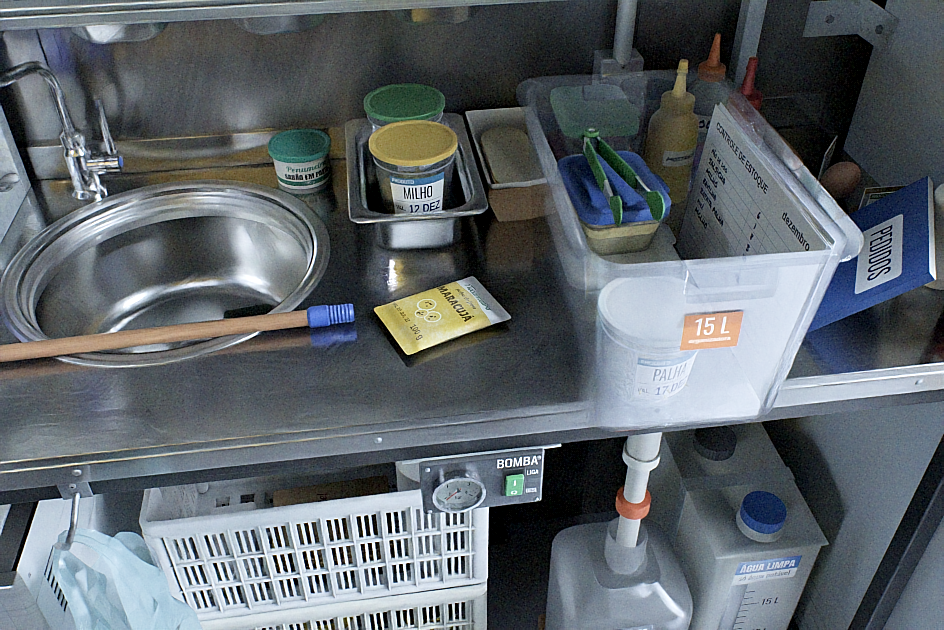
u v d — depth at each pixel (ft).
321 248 3.378
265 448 2.639
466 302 3.020
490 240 3.433
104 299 3.762
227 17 2.781
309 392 2.747
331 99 3.833
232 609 4.399
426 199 3.264
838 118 4.271
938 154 3.513
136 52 3.584
